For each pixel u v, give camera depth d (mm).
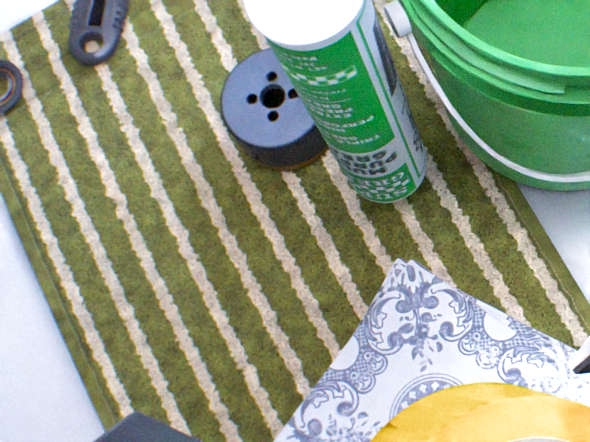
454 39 510
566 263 679
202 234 680
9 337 666
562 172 645
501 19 714
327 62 479
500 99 528
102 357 659
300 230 681
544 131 577
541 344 645
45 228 682
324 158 693
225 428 647
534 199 690
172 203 686
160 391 653
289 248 677
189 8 723
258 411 650
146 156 694
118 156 694
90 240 679
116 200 686
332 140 575
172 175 691
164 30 719
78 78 710
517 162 643
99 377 656
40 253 677
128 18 721
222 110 657
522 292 670
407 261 675
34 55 715
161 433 221
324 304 668
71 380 659
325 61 478
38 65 713
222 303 668
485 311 642
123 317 666
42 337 666
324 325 665
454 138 697
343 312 667
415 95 705
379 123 560
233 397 653
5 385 658
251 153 671
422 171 664
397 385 630
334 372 632
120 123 701
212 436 646
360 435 622
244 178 690
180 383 655
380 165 608
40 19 722
